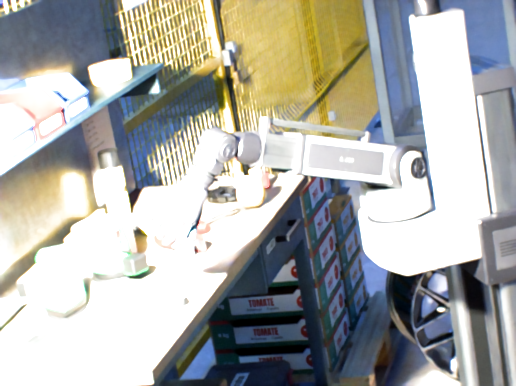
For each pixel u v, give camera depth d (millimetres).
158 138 9323
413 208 3395
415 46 3242
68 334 3056
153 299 3200
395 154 3380
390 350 4884
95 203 3966
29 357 2955
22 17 3618
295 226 3890
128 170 4229
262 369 4197
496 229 3303
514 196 3328
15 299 3303
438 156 3262
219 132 3065
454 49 3204
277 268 3819
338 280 4735
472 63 3373
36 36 3690
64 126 3398
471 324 3757
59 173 3751
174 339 2931
